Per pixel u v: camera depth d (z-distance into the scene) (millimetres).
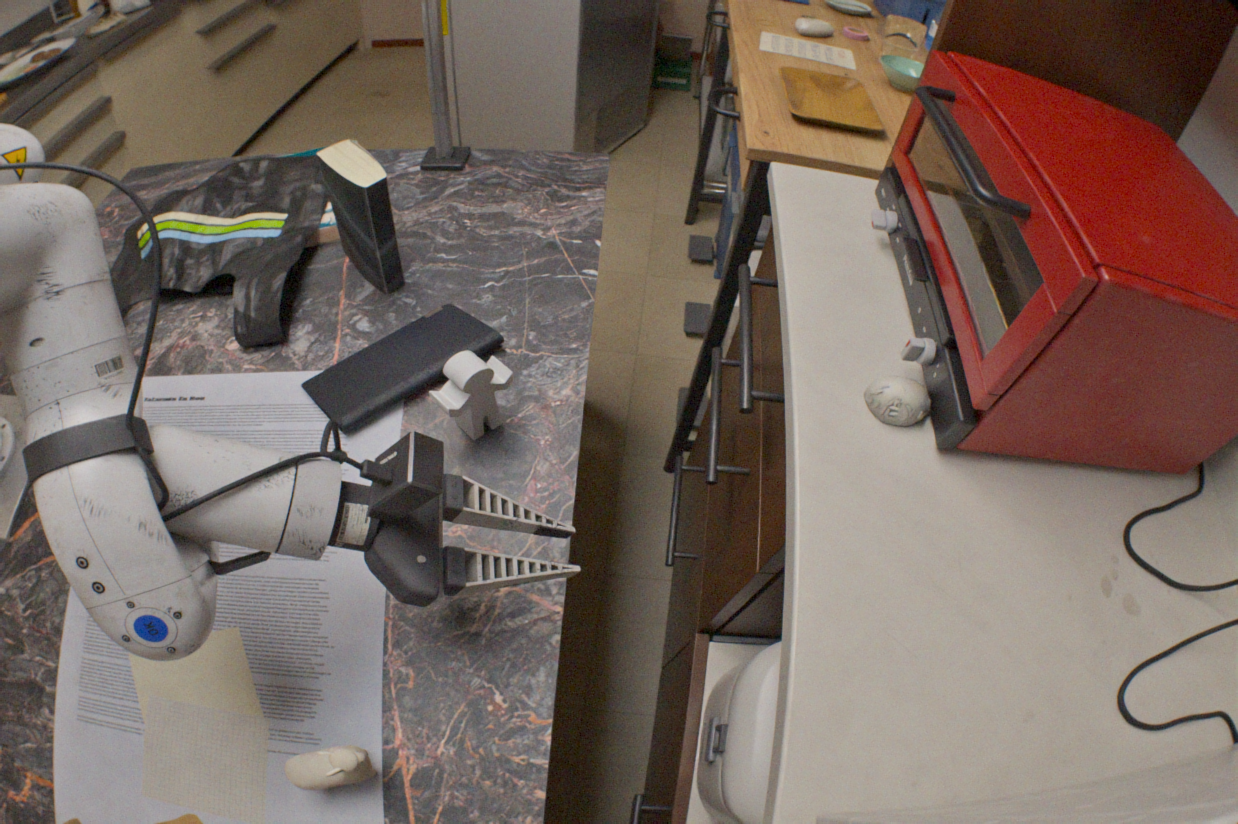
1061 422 413
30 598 517
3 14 1136
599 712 1147
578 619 1255
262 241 781
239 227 790
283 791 446
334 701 501
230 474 372
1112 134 419
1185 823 84
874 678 377
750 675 606
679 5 2438
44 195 284
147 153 1547
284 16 1960
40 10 1288
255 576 562
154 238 293
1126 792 186
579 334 742
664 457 1473
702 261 1843
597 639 1232
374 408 651
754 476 693
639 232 1904
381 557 417
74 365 312
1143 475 471
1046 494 458
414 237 830
